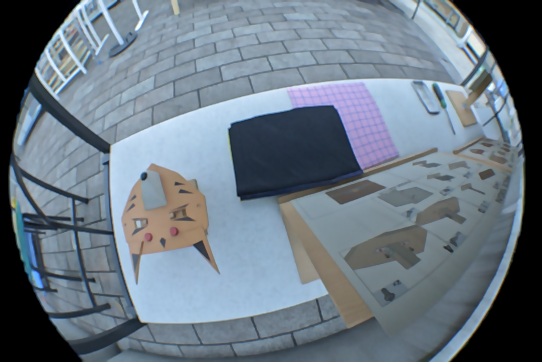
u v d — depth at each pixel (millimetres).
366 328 435
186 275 344
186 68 740
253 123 408
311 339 484
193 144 411
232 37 794
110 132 667
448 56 924
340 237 217
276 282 343
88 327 412
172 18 896
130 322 293
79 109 723
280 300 334
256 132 403
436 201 205
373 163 399
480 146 373
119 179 392
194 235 287
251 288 340
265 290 339
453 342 100
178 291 334
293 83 710
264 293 338
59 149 662
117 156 407
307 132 400
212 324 498
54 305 364
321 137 399
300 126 404
